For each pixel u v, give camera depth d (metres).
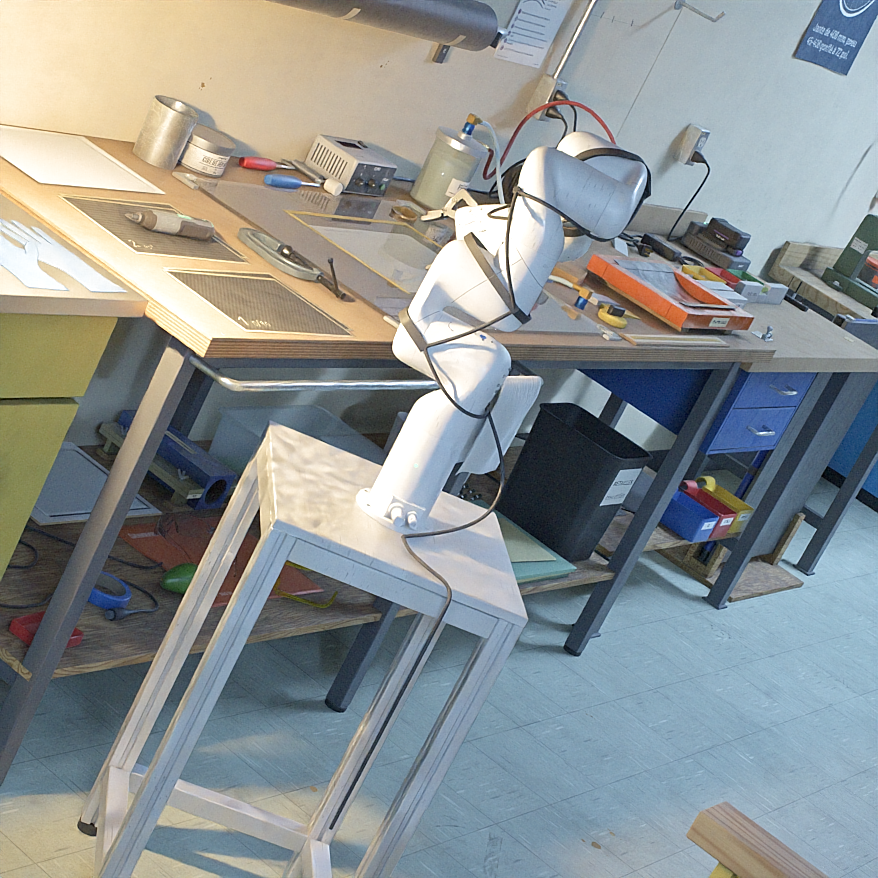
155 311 3.383
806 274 7.043
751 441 5.677
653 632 5.859
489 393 3.245
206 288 3.538
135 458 3.452
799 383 5.716
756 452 7.853
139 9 4.003
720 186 6.380
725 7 5.785
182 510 4.470
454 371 3.229
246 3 4.232
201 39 4.187
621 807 4.764
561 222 3.219
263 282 3.719
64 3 3.842
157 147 4.080
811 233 7.125
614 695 5.329
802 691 5.979
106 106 4.080
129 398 4.659
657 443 7.096
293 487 3.261
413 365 3.261
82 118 4.047
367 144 4.827
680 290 5.147
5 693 3.989
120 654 3.779
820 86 6.538
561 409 5.348
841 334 6.069
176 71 4.182
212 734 4.210
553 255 3.213
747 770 5.286
